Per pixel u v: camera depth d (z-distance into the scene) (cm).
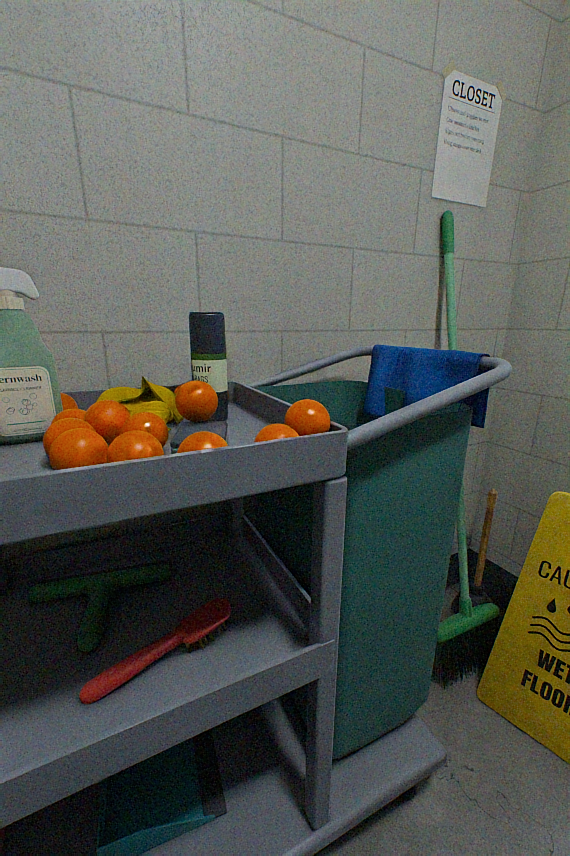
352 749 78.8
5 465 51.0
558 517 98.9
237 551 88.9
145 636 65.1
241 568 82.8
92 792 74.6
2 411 57.2
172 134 74.3
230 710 52.2
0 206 66.1
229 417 76.7
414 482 63.4
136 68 69.4
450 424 63.6
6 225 67.1
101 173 71.0
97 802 73.1
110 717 52.1
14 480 33.7
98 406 53.3
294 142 84.6
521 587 103.7
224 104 76.9
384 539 63.8
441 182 103.7
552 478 123.4
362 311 103.7
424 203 103.5
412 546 67.5
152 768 78.0
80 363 77.3
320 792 66.7
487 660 119.0
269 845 67.3
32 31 62.6
